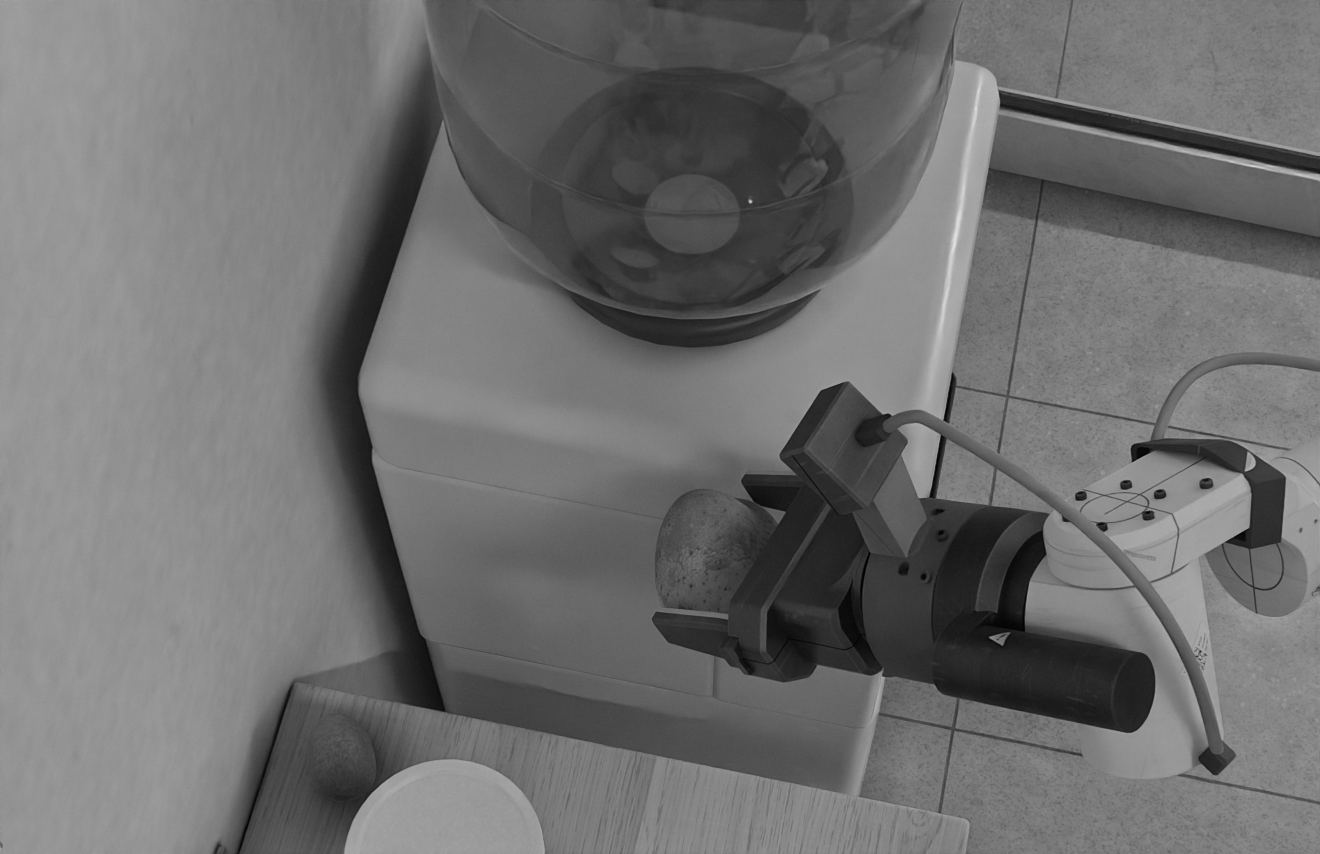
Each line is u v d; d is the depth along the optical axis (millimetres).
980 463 2231
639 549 1229
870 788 2062
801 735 1440
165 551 982
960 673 898
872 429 900
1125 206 2387
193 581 1031
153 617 982
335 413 1232
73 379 834
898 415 884
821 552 1005
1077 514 837
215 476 1034
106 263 846
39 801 884
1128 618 875
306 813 1206
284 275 1084
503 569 1296
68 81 777
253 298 1040
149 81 854
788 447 911
